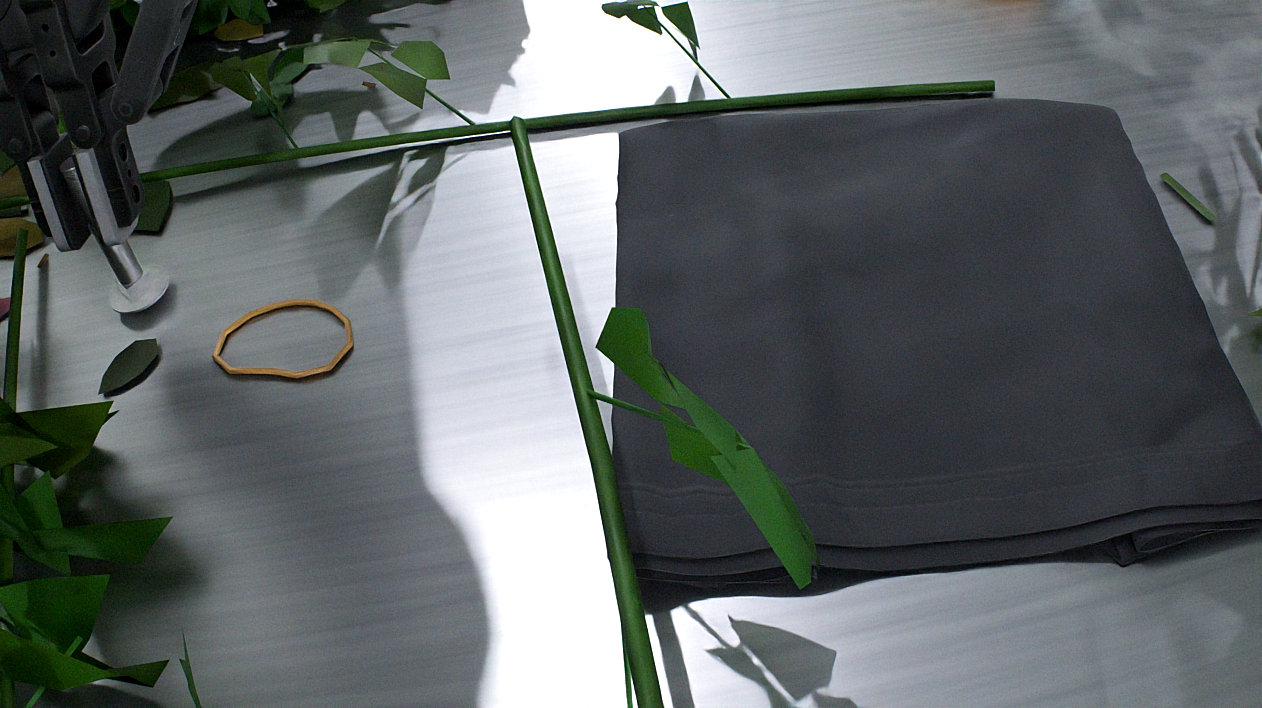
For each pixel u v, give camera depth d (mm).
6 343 376
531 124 417
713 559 269
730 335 315
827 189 356
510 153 412
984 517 269
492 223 383
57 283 397
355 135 436
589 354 333
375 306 361
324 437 322
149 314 375
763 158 368
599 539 285
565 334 275
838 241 335
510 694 256
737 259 334
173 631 278
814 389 297
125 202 340
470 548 288
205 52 514
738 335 314
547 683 257
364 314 359
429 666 264
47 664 197
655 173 371
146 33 302
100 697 264
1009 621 251
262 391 339
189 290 381
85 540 287
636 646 210
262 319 364
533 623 269
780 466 280
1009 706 235
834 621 259
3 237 425
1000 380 296
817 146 373
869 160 367
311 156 422
